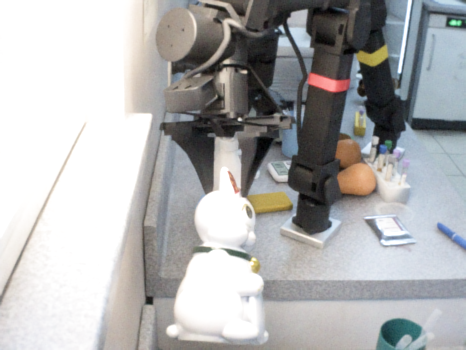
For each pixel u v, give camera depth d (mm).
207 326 610
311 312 956
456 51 3516
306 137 932
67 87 582
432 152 3537
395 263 964
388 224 1054
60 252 421
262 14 662
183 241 998
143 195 874
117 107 637
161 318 952
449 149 3595
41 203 472
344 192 1154
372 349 1006
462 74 3591
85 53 606
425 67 3566
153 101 992
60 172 579
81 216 467
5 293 375
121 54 608
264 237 1021
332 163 944
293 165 956
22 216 421
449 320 981
